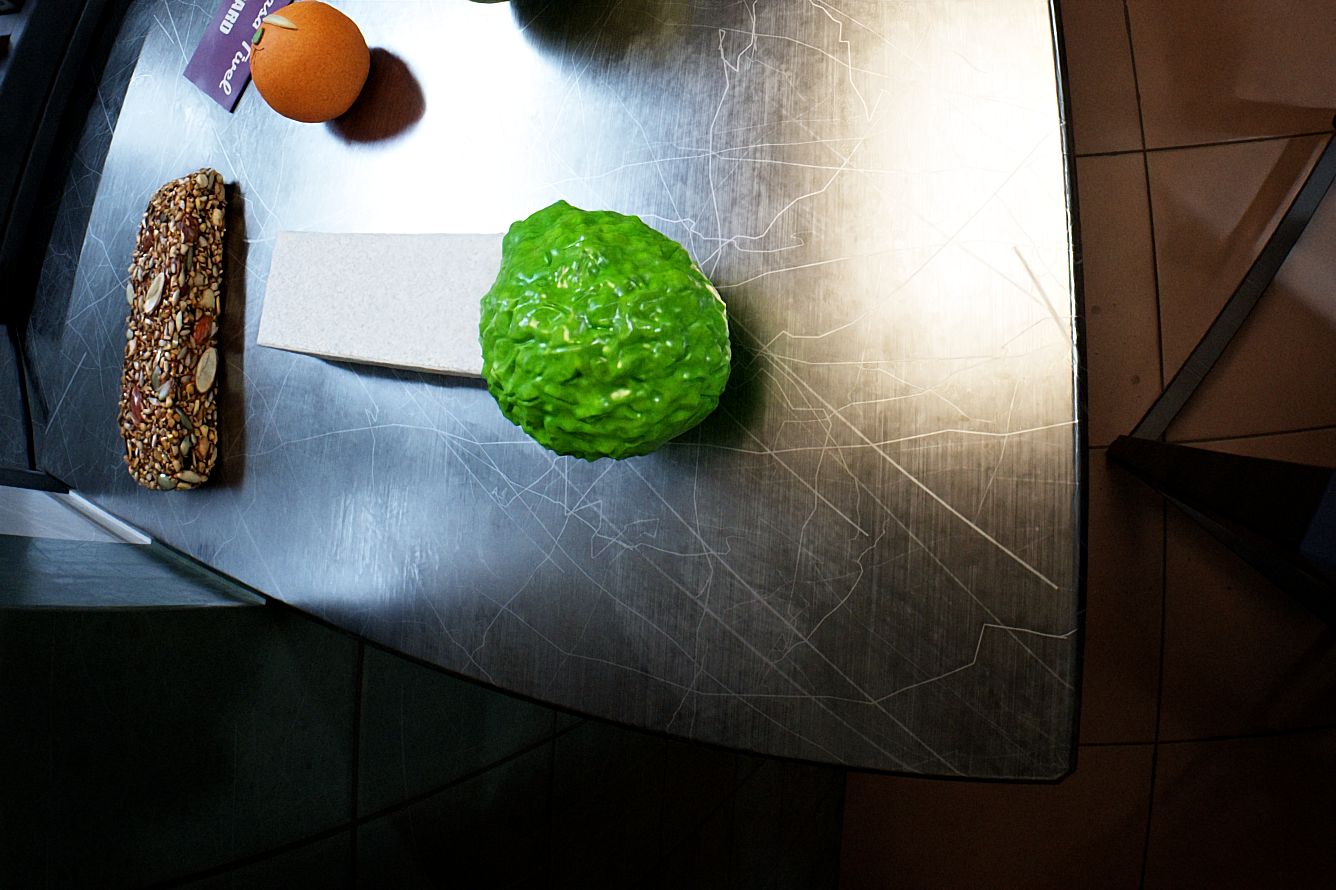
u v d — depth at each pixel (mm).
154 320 241
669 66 243
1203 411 903
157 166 308
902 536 166
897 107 214
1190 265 991
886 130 212
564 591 181
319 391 231
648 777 401
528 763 305
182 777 152
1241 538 717
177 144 309
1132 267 1018
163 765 148
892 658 153
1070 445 163
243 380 242
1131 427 926
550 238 173
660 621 171
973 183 198
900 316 190
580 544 186
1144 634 799
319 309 214
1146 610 812
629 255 170
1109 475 908
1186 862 627
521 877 272
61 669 133
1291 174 992
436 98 267
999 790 754
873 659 154
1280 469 259
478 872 249
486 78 264
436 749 255
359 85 271
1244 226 987
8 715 113
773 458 183
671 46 246
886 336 188
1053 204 189
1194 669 755
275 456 225
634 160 232
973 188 198
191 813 148
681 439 192
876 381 184
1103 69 1153
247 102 303
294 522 212
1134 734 739
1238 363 913
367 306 210
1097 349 986
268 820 172
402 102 272
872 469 175
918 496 169
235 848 155
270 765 182
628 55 249
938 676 148
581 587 181
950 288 189
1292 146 1007
